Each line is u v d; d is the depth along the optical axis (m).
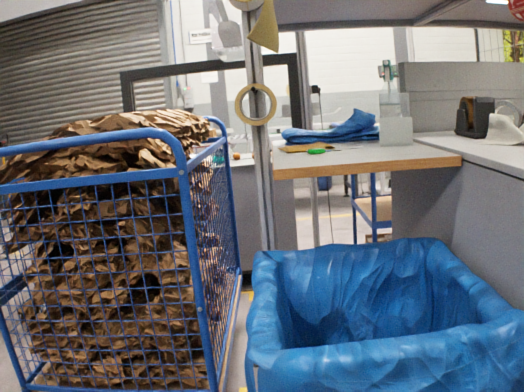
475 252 0.926
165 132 1.063
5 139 5.551
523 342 0.623
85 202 1.115
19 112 5.470
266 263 1.049
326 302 1.099
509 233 0.761
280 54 2.695
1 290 1.177
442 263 0.962
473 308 0.784
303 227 3.968
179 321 1.232
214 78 5.471
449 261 0.952
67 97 5.430
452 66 1.444
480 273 0.902
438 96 1.469
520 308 0.718
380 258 1.095
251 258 2.731
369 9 1.413
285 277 1.105
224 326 1.569
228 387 1.722
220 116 5.577
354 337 1.135
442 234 1.137
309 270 1.092
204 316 1.167
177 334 1.195
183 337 1.303
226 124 5.599
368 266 1.097
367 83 5.472
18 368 1.227
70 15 5.191
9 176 1.206
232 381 1.764
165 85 5.386
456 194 1.020
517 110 1.211
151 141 1.196
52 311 1.304
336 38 5.353
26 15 5.010
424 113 1.482
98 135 1.064
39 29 5.223
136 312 1.342
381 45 5.363
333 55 5.401
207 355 1.190
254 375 0.651
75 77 5.373
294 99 2.756
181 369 1.297
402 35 5.326
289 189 2.636
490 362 0.633
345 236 3.596
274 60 2.704
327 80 5.471
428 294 1.057
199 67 2.716
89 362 1.333
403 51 5.371
